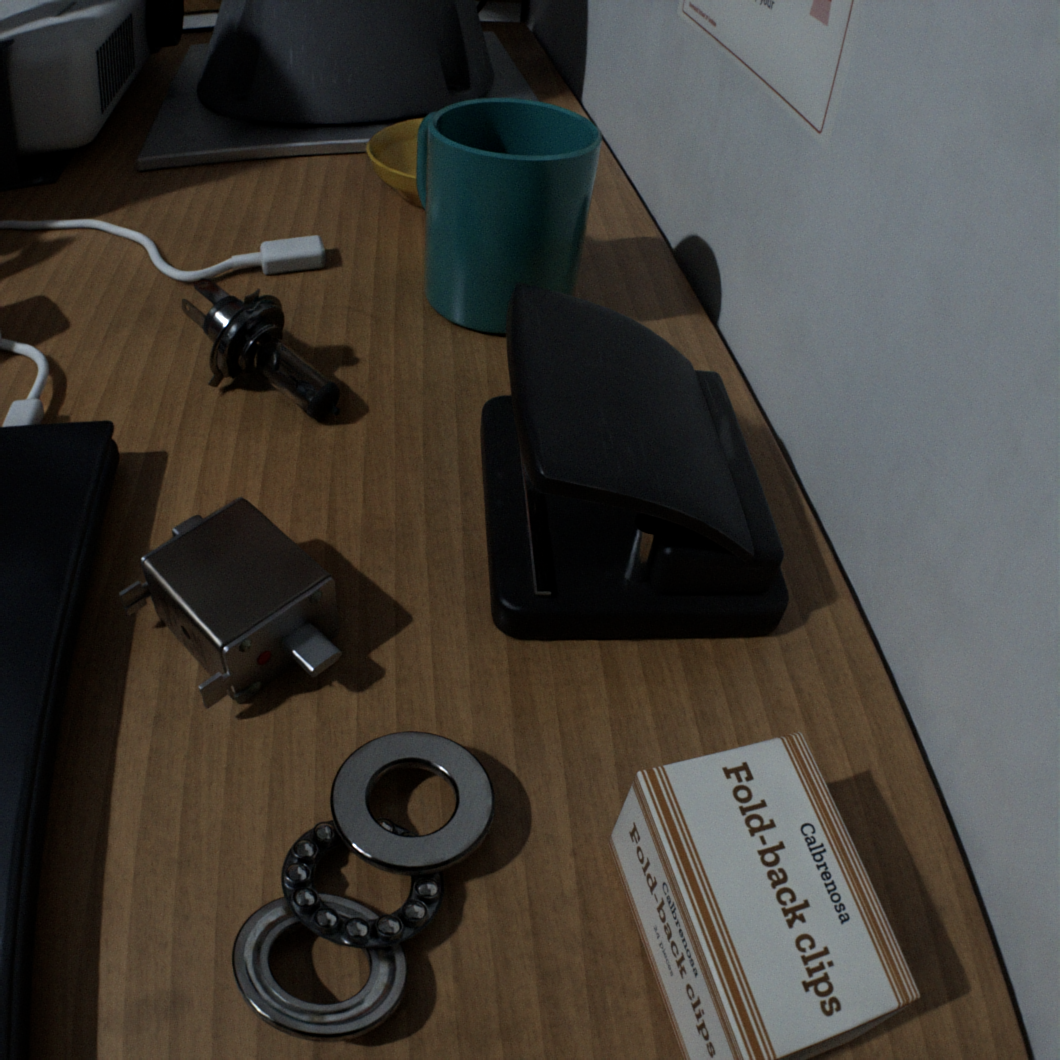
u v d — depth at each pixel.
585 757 0.283
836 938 0.199
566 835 0.264
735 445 0.336
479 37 0.633
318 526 0.341
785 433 0.412
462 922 0.241
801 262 0.380
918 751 0.293
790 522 0.366
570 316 0.329
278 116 0.581
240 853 0.248
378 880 0.248
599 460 0.276
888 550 0.329
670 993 0.221
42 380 0.372
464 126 0.419
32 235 0.487
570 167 0.377
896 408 0.317
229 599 0.276
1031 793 0.242
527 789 0.274
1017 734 0.251
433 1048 0.214
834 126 0.335
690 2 0.460
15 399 0.378
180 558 0.285
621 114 0.613
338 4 0.541
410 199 0.516
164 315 0.430
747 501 0.316
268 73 0.568
